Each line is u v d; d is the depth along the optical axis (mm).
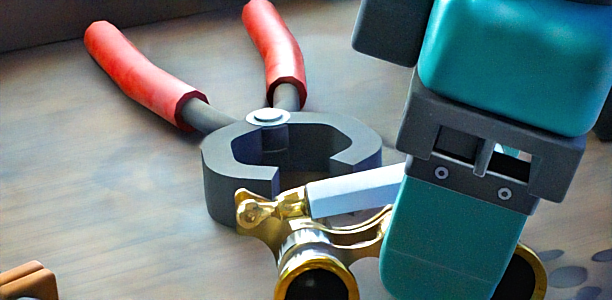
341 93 673
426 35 398
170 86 638
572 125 397
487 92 396
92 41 711
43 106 675
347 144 575
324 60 713
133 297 508
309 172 596
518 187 420
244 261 529
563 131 399
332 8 785
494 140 405
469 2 383
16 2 735
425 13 422
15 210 576
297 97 635
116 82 682
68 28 754
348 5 789
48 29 749
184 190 586
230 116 613
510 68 390
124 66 670
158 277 521
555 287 501
